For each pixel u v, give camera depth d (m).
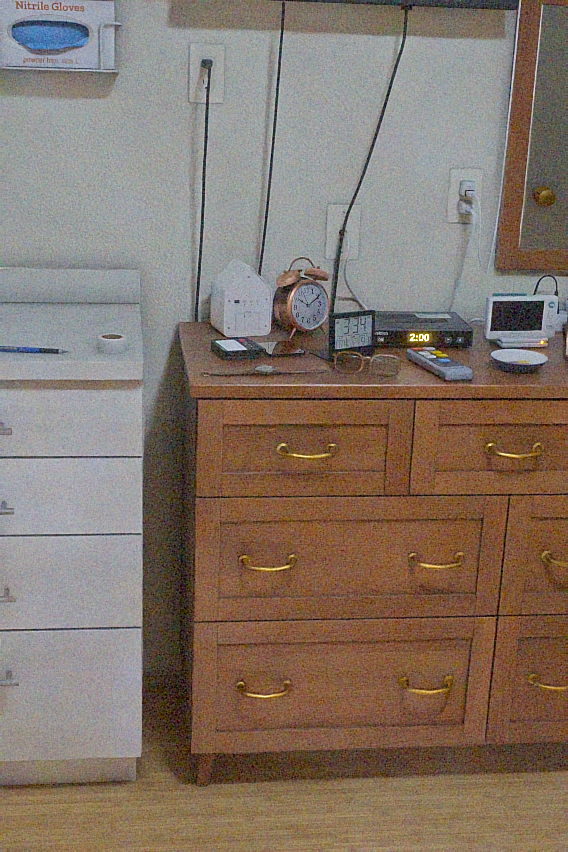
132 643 2.444
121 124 2.587
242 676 2.487
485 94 2.657
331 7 2.566
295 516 2.386
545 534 2.470
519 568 2.477
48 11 2.427
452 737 2.579
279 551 2.413
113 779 2.611
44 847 2.403
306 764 2.698
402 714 2.557
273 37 2.570
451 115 2.662
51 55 2.452
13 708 2.456
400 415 2.349
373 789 2.622
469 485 2.410
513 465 2.416
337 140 2.650
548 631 2.529
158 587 2.916
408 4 2.476
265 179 2.657
